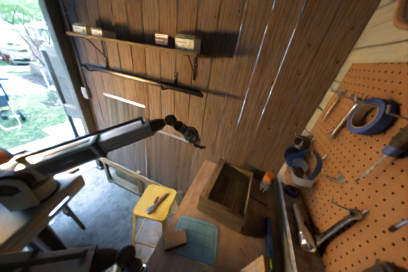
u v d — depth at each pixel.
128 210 1.590
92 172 1.963
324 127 0.635
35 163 0.507
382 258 0.292
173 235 0.675
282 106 0.864
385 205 0.315
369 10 0.583
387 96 0.389
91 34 1.007
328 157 0.548
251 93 0.898
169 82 1.085
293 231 0.498
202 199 0.768
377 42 0.517
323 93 0.761
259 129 0.983
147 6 0.901
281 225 0.791
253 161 1.117
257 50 0.786
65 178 0.678
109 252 0.466
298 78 0.773
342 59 0.676
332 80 0.724
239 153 1.133
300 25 0.678
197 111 1.106
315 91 0.770
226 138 1.116
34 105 3.393
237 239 0.728
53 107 3.446
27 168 0.501
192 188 0.962
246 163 1.150
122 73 1.098
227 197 0.932
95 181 1.848
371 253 0.313
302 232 0.464
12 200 0.494
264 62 0.799
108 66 1.239
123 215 1.537
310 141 0.698
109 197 1.689
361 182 0.386
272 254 0.651
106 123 1.637
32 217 0.521
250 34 0.766
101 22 1.076
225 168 1.073
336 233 0.413
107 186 1.811
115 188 1.803
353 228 0.369
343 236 0.389
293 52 0.732
